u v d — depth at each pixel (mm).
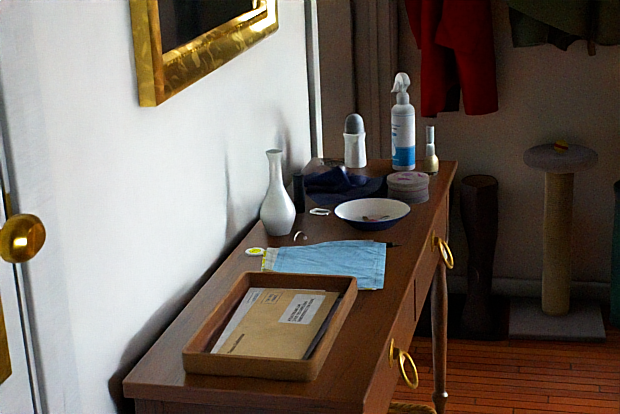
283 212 1725
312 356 1306
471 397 2822
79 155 1191
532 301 3342
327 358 1312
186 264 1539
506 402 2786
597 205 3262
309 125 2238
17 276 1064
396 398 2834
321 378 1263
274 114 1970
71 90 1166
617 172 3215
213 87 1629
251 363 1259
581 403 2763
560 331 3127
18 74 1023
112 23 1264
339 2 3127
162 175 1436
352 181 1962
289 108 2074
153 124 1399
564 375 2913
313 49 2186
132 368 1359
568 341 3111
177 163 1490
